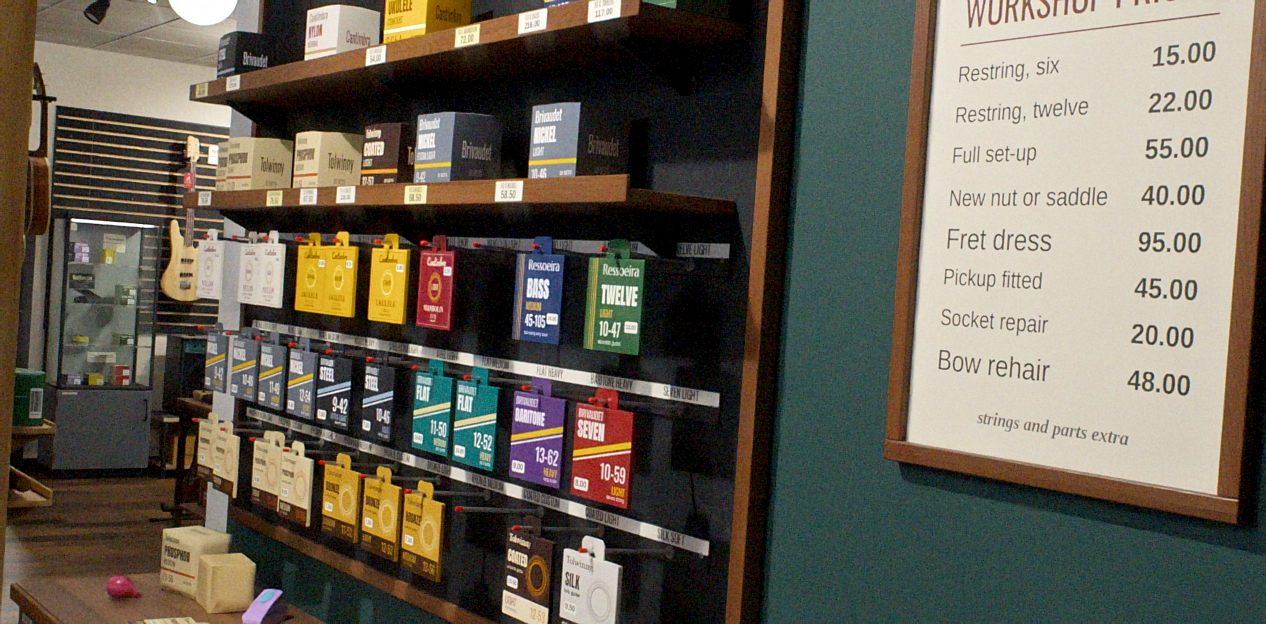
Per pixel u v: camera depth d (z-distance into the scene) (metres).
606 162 1.705
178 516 7.588
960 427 1.340
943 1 1.379
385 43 1.981
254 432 2.522
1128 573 1.200
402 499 2.215
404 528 1.976
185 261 9.935
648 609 1.698
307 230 2.552
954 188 1.358
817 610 1.497
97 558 6.979
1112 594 1.212
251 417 2.714
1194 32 1.161
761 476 1.559
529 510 1.873
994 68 1.325
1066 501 1.253
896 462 1.417
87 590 2.581
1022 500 1.291
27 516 7.938
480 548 2.018
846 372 1.478
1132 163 1.202
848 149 1.490
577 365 1.841
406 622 2.231
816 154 1.528
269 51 2.592
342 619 2.416
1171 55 1.177
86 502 8.506
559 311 1.655
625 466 1.556
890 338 1.430
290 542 2.534
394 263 2.026
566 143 1.699
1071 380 1.242
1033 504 1.281
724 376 1.603
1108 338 1.214
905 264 1.392
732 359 1.593
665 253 1.666
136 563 6.927
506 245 1.986
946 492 1.363
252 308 2.747
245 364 2.496
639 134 1.753
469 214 2.068
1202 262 1.146
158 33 8.767
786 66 1.547
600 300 1.609
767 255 1.546
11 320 4.273
